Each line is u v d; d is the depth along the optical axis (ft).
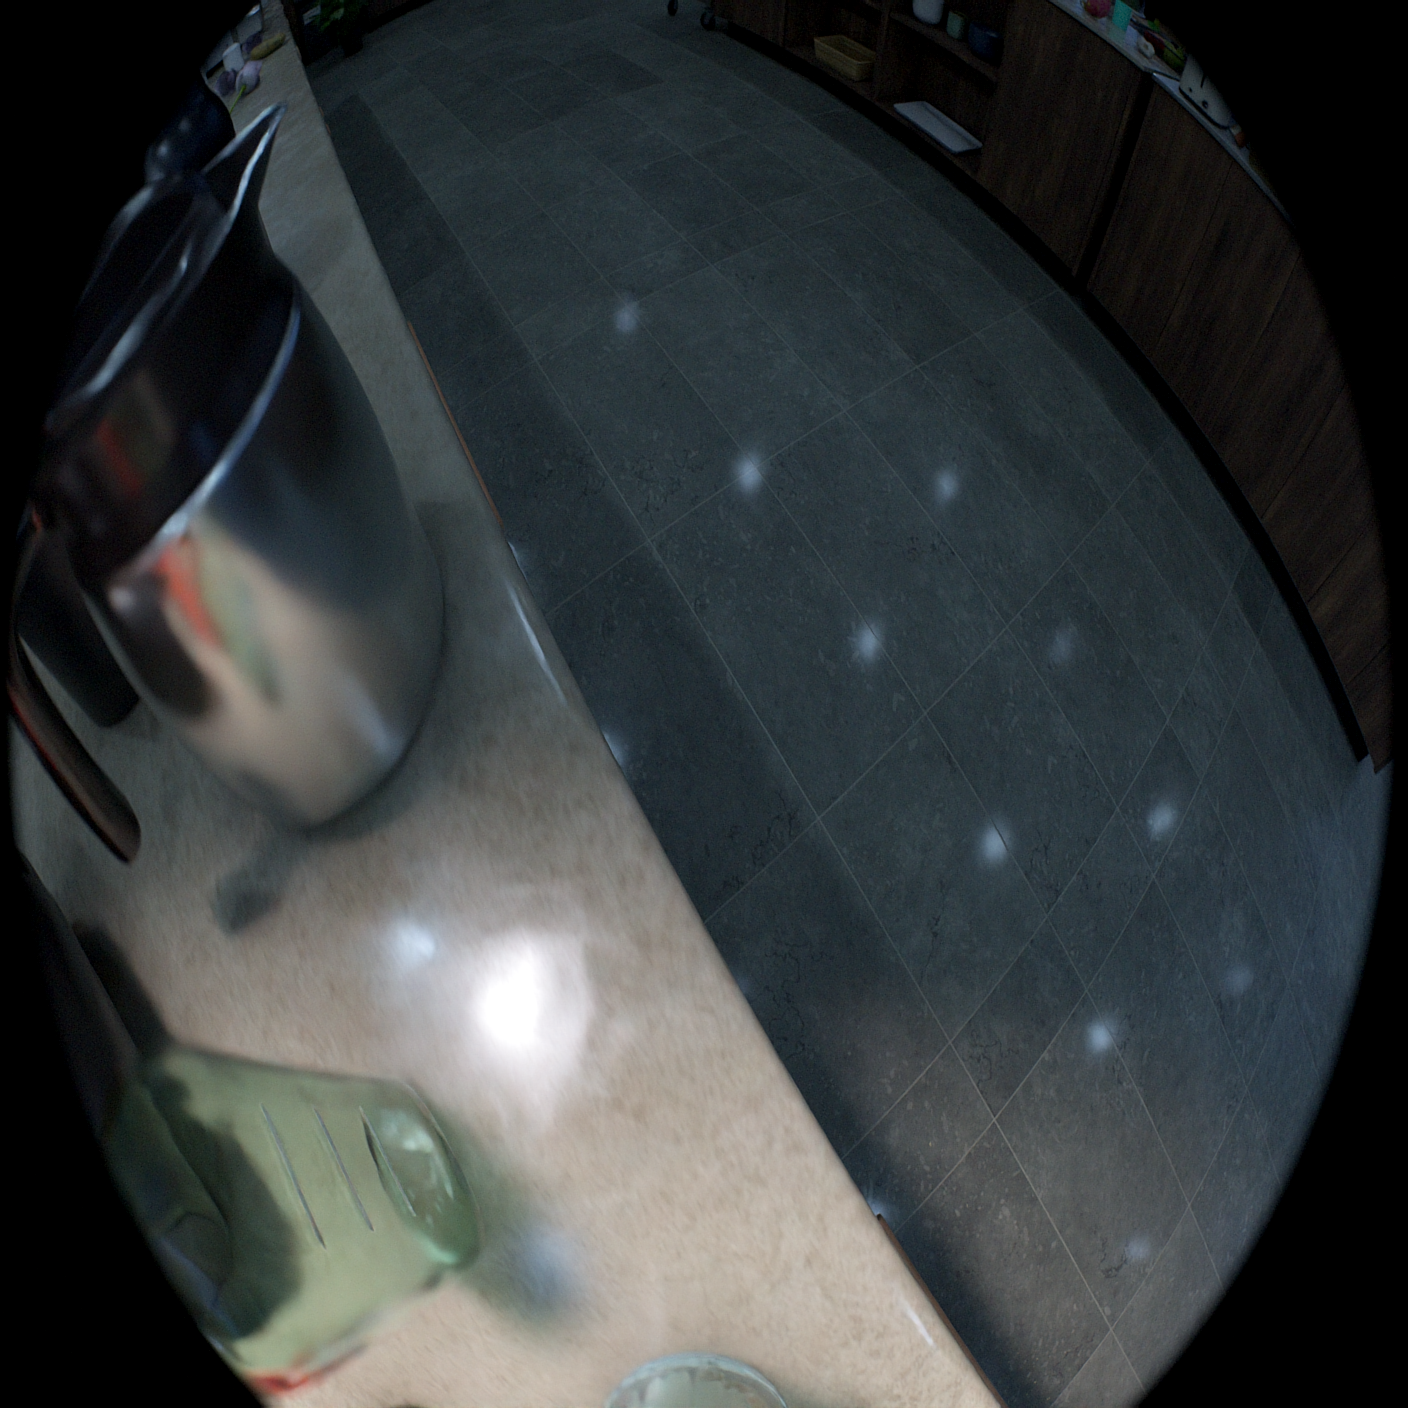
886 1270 0.671
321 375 0.576
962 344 5.656
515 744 0.916
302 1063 0.734
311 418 0.560
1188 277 4.429
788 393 5.265
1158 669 4.468
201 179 0.390
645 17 9.177
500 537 1.047
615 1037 0.783
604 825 0.880
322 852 0.847
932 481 4.992
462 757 0.907
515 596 1.000
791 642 4.443
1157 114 3.724
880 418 5.210
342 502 0.630
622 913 0.839
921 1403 0.588
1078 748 4.212
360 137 7.701
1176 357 5.055
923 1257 3.056
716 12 8.340
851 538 4.757
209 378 0.420
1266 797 4.061
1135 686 4.404
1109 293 5.525
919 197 6.698
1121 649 4.518
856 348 5.518
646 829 0.887
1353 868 3.746
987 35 5.177
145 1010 0.717
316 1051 0.743
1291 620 4.777
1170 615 4.666
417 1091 0.740
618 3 9.654
